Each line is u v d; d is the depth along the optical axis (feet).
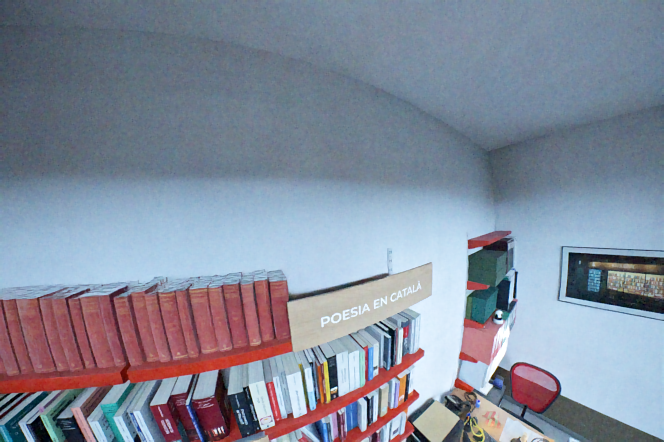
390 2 1.447
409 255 3.246
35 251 0.808
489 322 4.048
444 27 1.682
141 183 1.400
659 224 1.796
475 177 5.116
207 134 1.743
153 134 1.448
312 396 1.459
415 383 3.388
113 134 1.230
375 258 2.836
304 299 1.389
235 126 1.899
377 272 2.848
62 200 0.973
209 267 1.724
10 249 0.667
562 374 3.334
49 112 0.847
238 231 1.902
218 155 1.809
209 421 1.007
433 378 3.779
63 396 0.563
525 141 4.779
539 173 4.500
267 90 2.086
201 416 0.989
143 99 1.366
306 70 2.370
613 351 2.329
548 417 3.258
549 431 2.937
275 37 1.867
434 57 2.219
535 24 1.293
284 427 1.231
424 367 3.544
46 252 0.869
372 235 2.822
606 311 2.687
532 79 2.212
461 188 4.491
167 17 1.228
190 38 1.560
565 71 1.808
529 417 3.662
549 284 4.209
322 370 1.529
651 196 1.931
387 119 3.143
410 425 2.258
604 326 2.661
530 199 4.835
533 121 3.548
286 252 2.162
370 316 1.700
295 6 1.477
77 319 0.649
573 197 3.636
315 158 2.401
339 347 1.748
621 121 2.305
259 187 2.035
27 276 0.744
